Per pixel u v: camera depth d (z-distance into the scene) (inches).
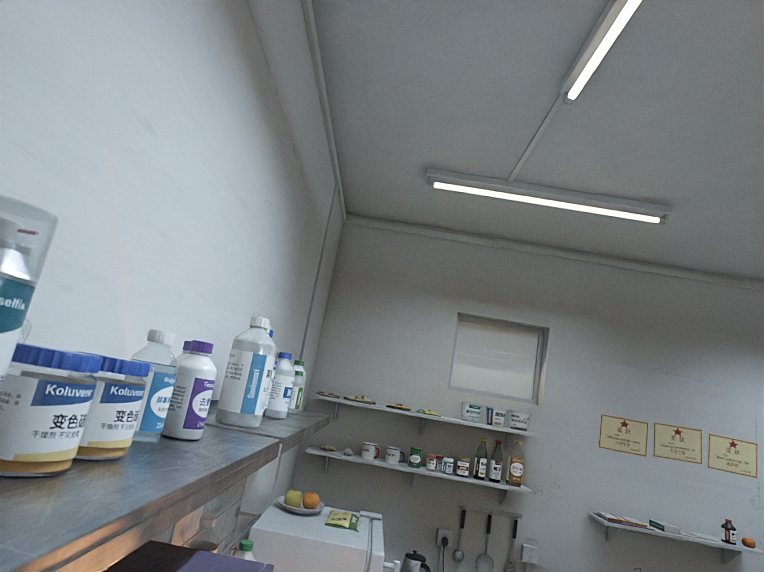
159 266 32.26
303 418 54.01
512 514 109.00
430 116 76.86
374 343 118.77
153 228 30.63
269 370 36.95
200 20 32.04
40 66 19.49
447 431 113.63
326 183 91.43
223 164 40.24
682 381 115.15
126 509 12.52
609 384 115.34
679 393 114.52
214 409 45.23
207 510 50.43
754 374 115.20
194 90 32.91
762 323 117.98
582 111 68.71
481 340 122.99
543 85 64.87
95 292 25.70
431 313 120.20
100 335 26.81
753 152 70.74
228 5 35.90
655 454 111.41
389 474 111.69
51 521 10.81
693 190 84.18
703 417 113.15
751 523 107.71
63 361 14.33
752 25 50.08
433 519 109.25
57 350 14.31
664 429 112.64
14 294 11.54
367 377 116.91
